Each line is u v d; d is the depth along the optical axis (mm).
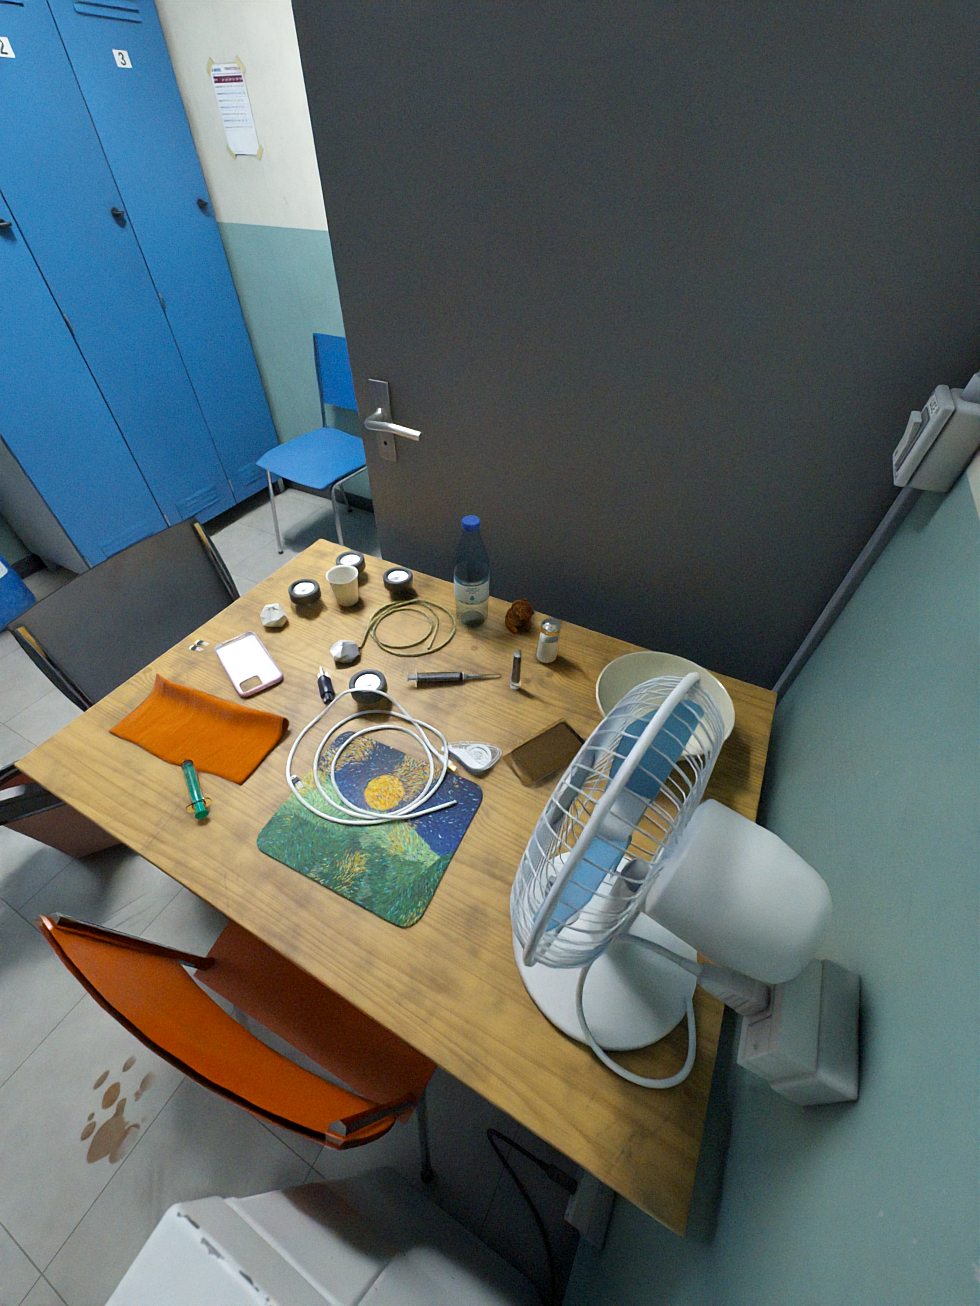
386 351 898
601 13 540
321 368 2140
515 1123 1032
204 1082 445
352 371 954
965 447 529
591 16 544
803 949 325
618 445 825
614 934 336
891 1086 310
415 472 1042
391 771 750
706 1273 434
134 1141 1013
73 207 1625
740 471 770
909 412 639
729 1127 494
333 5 630
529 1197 960
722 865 344
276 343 2286
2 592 1975
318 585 993
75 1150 1004
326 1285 335
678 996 542
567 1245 919
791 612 880
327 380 2161
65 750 779
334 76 676
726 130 554
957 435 526
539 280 724
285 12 1506
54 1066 1094
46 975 1212
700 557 888
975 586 433
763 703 845
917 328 588
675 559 912
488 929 605
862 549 765
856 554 774
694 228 617
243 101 1712
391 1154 1001
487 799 722
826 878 495
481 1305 536
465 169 679
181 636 1139
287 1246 349
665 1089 504
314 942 595
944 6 450
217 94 1736
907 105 492
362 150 717
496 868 655
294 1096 503
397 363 903
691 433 766
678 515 857
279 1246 343
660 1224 566
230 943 837
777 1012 371
